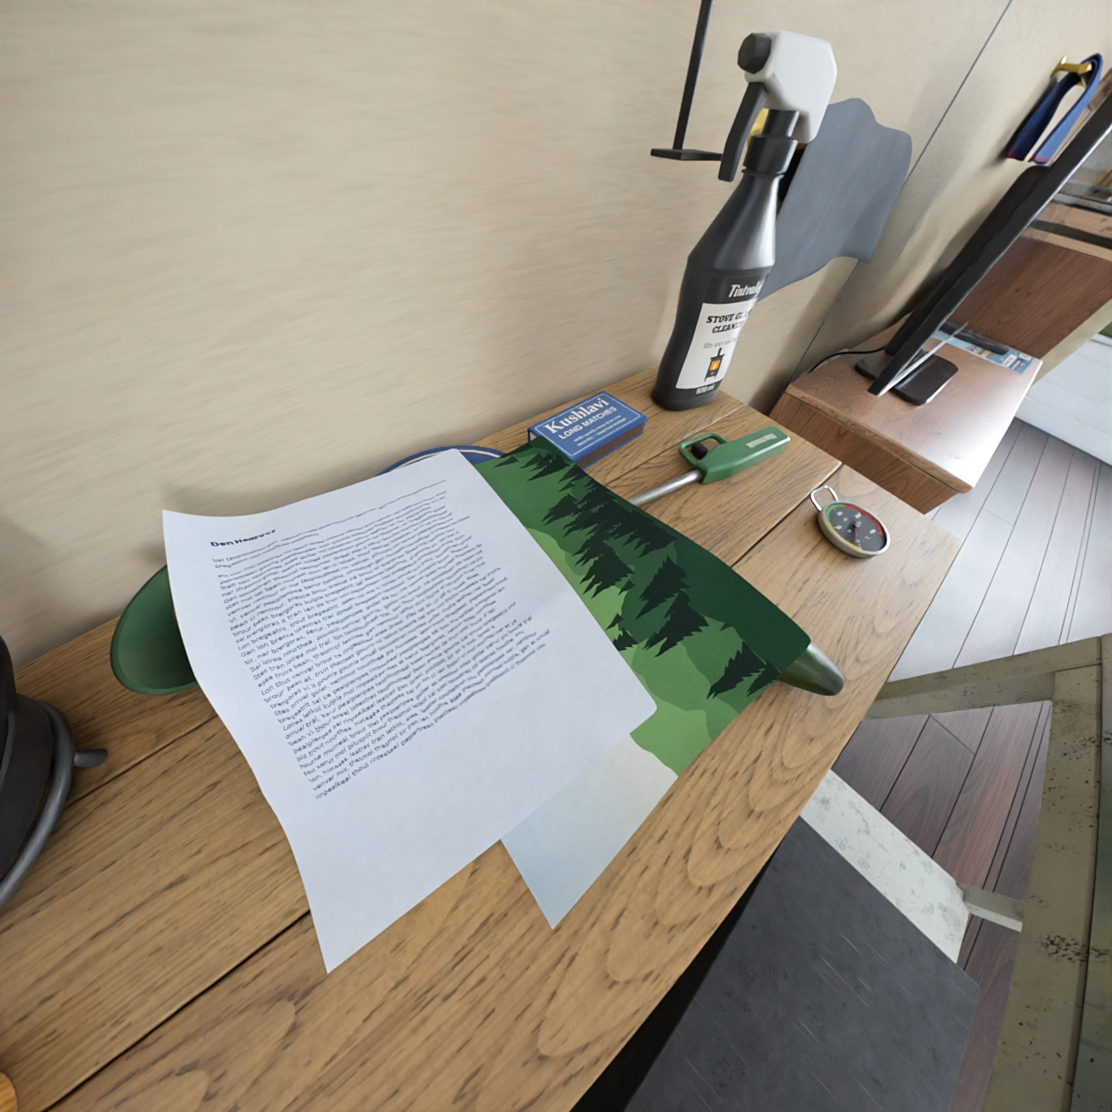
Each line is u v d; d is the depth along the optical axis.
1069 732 0.195
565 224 0.246
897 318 1.152
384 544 0.225
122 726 0.182
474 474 0.271
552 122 0.193
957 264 0.466
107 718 0.184
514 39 0.156
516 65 0.164
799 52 0.162
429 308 0.233
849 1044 0.331
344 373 0.228
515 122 0.183
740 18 0.204
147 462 0.188
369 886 0.148
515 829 0.163
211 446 0.206
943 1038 0.329
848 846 0.513
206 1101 0.107
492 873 0.154
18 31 0.082
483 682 0.197
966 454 0.569
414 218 0.190
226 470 0.221
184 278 0.149
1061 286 0.763
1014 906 0.411
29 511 0.165
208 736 0.182
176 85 0.109
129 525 0.203
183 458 0.200
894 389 0.676
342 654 0.189
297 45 0.120
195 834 0.156
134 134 0.111
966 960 0.517
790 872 0.425
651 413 0.367
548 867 0.151
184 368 0.172
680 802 0.171
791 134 0.210
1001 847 0.609
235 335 0.177
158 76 0.105
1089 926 0.132
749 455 0.302
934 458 0.558
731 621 0.191
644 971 0.134
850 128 0.266
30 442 0.149
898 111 0.367
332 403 0.237
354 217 0.173
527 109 0.182
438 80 0.152
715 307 0.275
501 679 0.199
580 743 0.184
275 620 0.178
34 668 0.198
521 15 0.150
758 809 0.169
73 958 0.126
